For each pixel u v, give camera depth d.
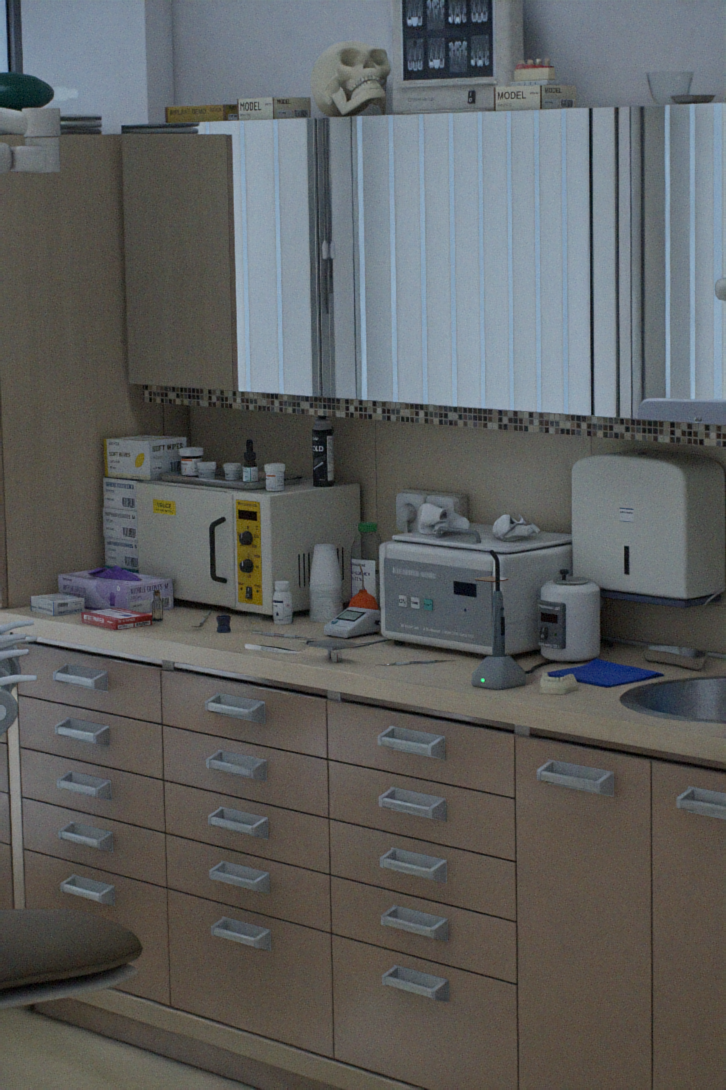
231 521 5.596
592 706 4.633
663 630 5.157
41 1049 5.650
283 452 5.876
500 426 5.196
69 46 6.136
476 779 4.800
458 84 5.204
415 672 4.972
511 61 5.136
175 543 5.734
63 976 4.446
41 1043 5.689
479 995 4.855
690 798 4.436
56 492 5.846
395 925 4.944
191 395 5.842
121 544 5.894
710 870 4.435
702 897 4.454
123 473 5.870
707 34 4.935
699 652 4.998
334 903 5.108
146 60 5.951
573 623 5.005
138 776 5.494
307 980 5.188
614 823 4.575
